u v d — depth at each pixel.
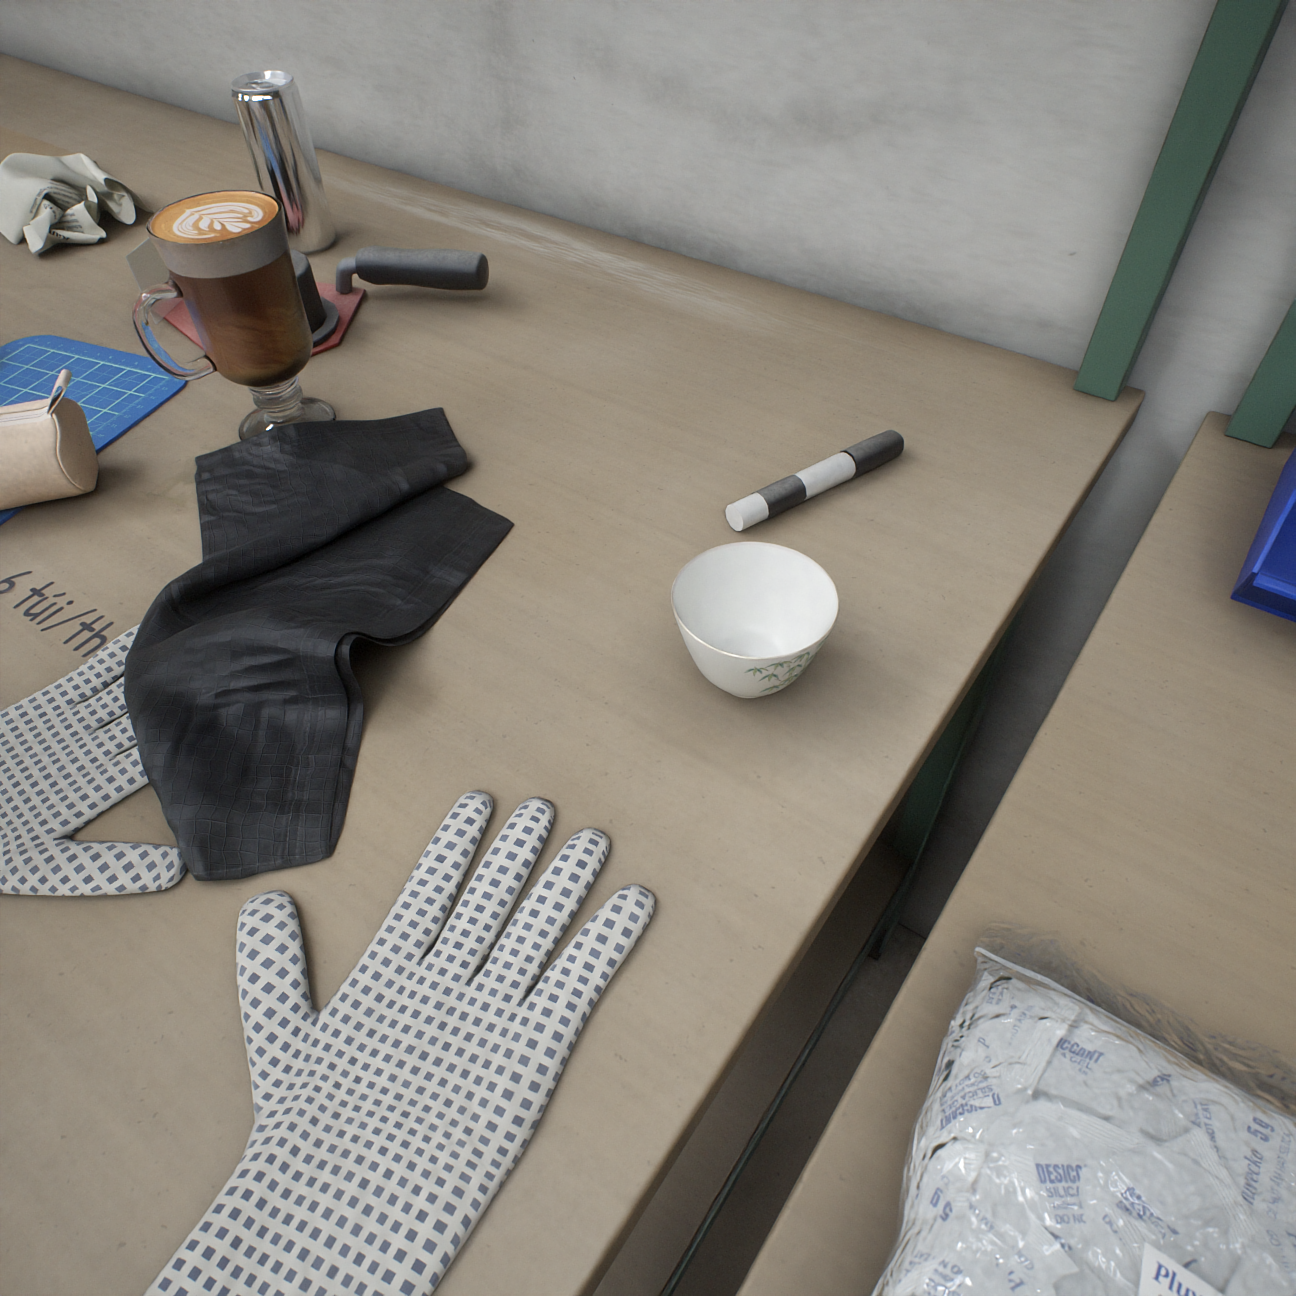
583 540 0.555
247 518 0.573
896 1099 0.339
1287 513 0.471
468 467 0.607
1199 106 0.515
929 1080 0.343
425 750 0.452
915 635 0.497
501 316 0.744
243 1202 0.316
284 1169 0.322
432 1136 0.328
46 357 0.712
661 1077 0.346
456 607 0.519
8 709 0.469
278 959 0.373
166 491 0.597
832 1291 0.300
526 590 0.527
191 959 0.382
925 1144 0.295
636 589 0.525
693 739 0.453
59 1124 0.340
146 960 0.382
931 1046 0.351
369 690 0.479
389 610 0.505
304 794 0.432
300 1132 0.330
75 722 0.461
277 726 0.455
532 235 0.846
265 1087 0.341
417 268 0.729
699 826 0.420
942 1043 0.333
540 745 0.452
